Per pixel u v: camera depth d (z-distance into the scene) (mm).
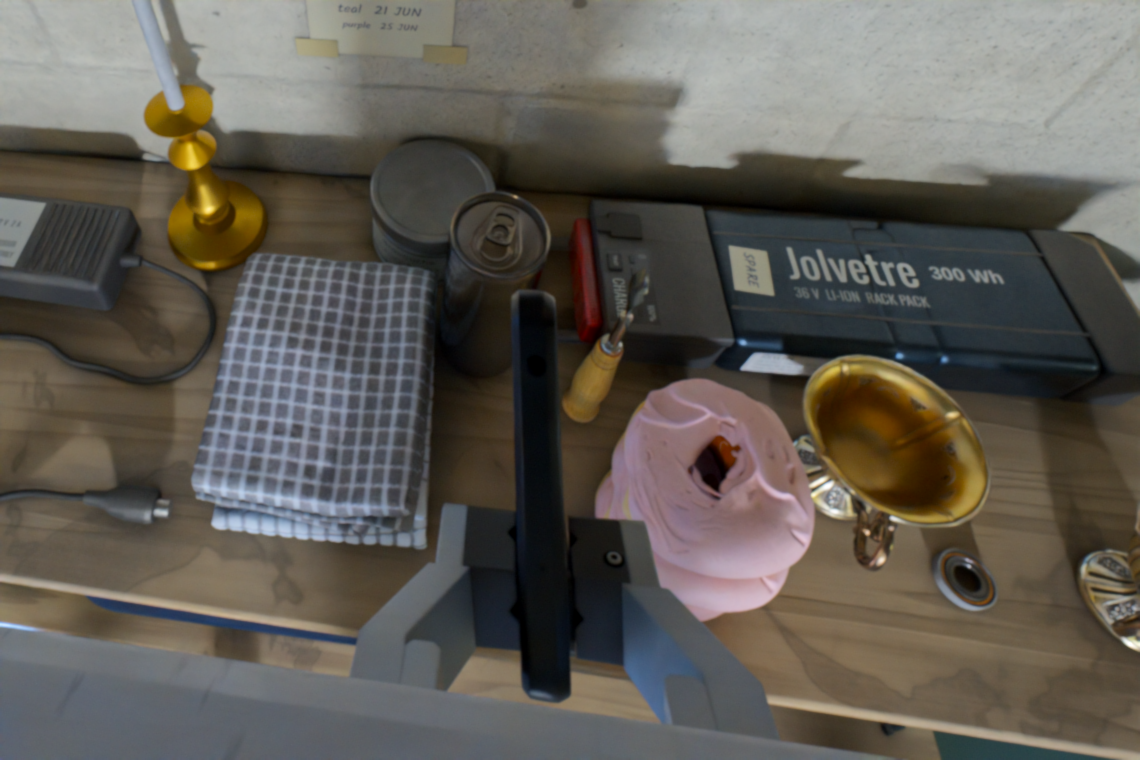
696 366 537
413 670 115
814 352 499
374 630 122
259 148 666
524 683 122
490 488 499
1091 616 435
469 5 508
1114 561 444
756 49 503
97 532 494
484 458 511
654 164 609
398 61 558
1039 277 518
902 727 742
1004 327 496
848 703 416
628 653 129
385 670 115
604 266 543
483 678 790
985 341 491
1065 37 463
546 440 129
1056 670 420
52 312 603
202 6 542
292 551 480
